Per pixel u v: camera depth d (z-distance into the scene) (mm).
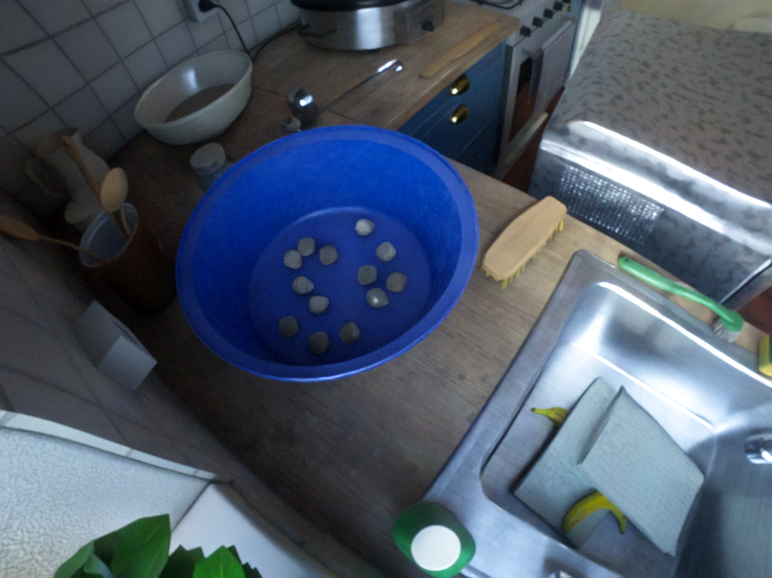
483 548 444
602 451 574
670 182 688
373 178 655
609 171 759
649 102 736
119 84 796
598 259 624
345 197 692
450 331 591
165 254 621
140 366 377
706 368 564
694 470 581
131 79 815
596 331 700
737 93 749
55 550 211
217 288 566
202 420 552
